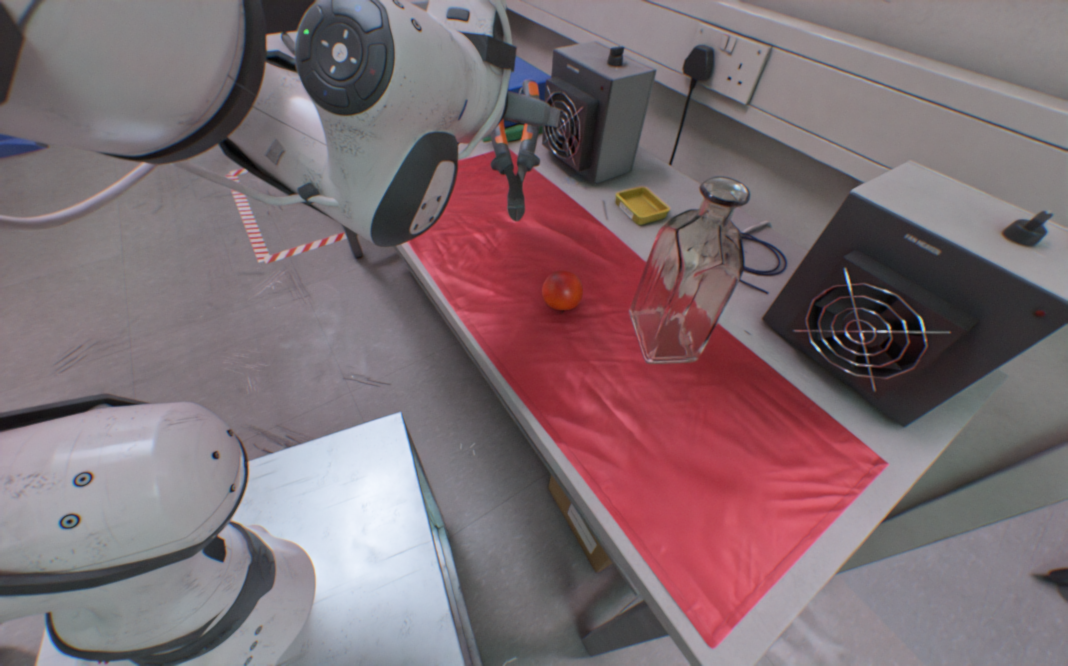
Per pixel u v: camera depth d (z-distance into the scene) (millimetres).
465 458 1321
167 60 133
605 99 683
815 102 642
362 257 1907
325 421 1380
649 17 816
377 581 529
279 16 2085
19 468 224
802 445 472
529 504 1239
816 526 417
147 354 1517
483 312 580
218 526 276
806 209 763
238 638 416
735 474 448
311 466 619
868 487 446
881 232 424
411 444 699
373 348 1580
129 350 1525
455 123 345
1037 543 1233
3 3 98
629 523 410
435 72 283
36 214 2000
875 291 438
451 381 1502
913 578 1158
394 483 609
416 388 1477
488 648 1017
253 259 1866
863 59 575
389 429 663
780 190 788
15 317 1598
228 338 1580
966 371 412
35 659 966
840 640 1059
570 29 1000
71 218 226
